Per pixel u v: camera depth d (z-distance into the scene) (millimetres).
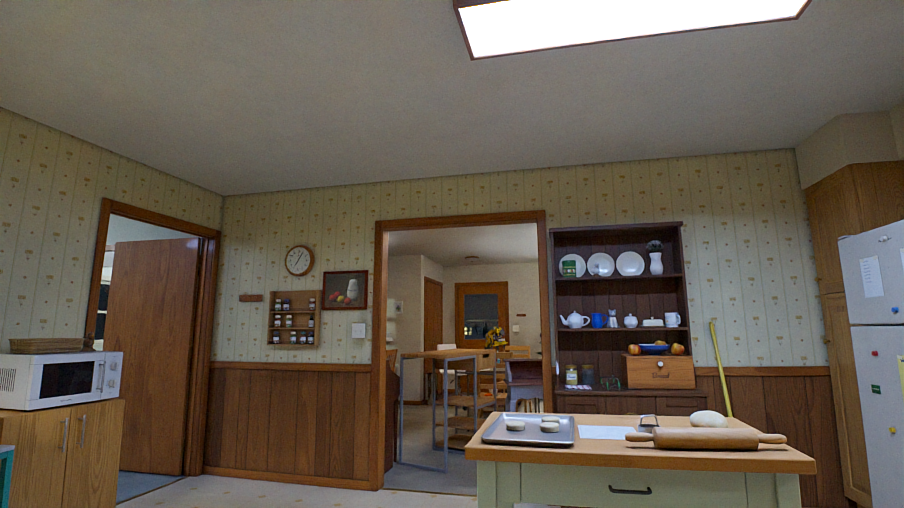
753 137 2819
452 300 8506
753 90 2247
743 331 2863
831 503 2586
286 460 3424
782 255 2885
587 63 2026
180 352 3668
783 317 2822
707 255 2992
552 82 2186
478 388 4815
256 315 3703
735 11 1570
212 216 3840
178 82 2137
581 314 3084
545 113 2507
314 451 3385
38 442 2053
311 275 3649
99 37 1781
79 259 2706
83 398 2294
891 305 1977
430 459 4020
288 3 1627
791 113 2489
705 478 1119
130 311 3836
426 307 7469
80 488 2230
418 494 3161
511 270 8348
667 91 2267
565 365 2928
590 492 1174
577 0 1527
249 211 3899
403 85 2206
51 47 1831
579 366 3028
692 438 1150
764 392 2774
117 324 3840
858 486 2440
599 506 1163
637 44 1884
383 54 1950
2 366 2117
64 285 2610
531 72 2099
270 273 3741
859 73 2073
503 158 3177
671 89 2247
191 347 3696
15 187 2370
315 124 2618
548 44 1772
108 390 2433
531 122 2618
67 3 1581
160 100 2303
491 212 3392
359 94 2286
